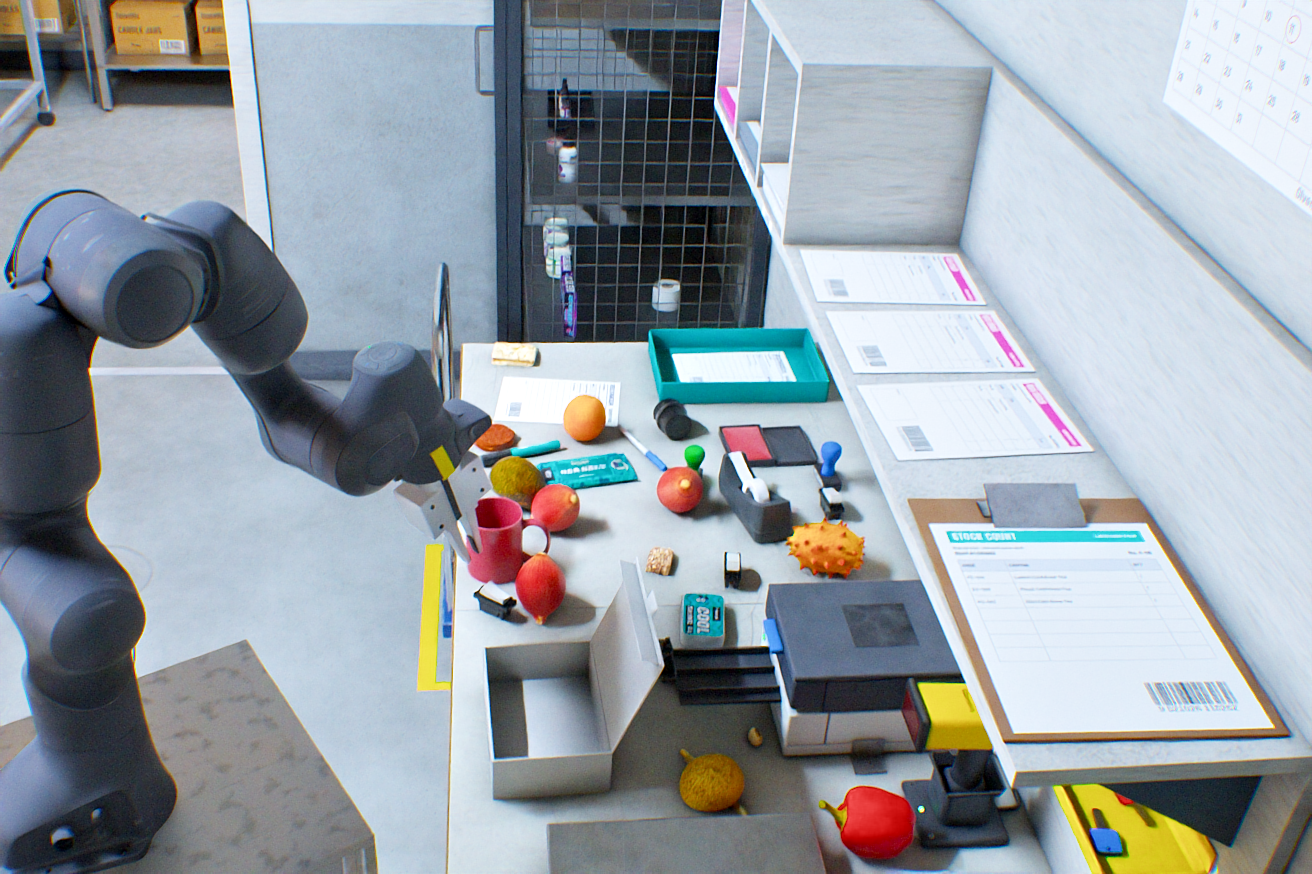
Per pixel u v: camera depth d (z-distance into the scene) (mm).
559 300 3454
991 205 1659
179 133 5913
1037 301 1521
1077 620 1117
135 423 3879
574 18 2799
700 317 3402
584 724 1659
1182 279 1194
